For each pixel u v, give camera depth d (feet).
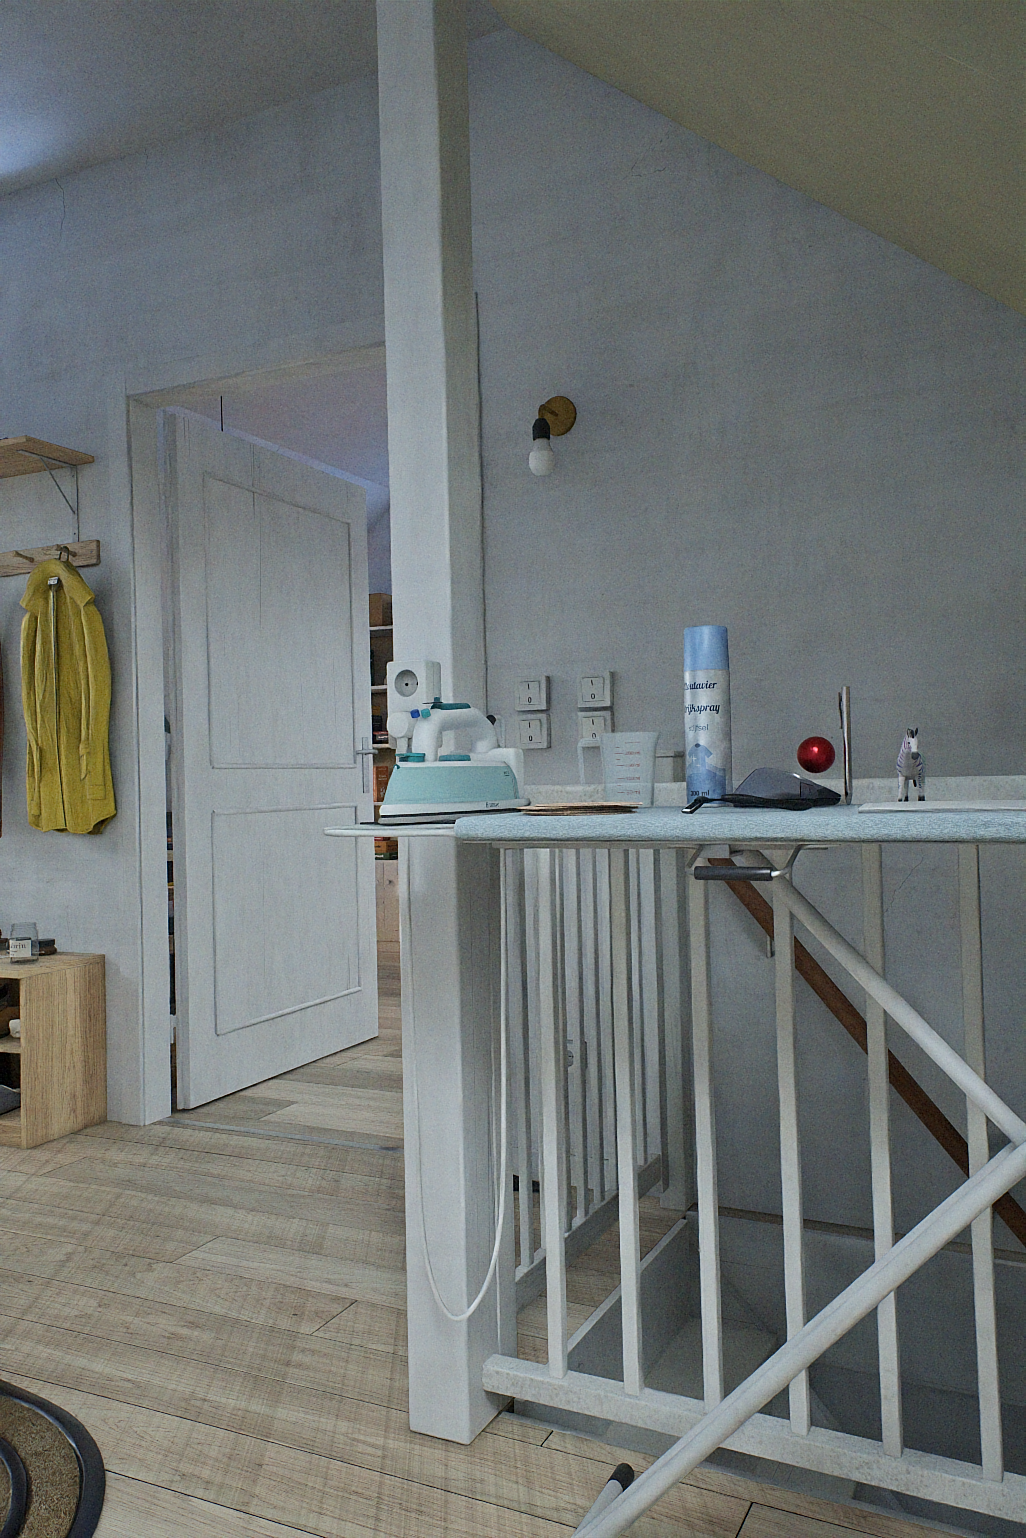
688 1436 4.520
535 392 9.187
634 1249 5.383
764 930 8.397
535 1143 9.195
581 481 9.016
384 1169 9.511
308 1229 8.292
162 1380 6.282
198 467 11.686
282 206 10.248
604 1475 5.335
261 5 8.983
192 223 10.687
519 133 9.245
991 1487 4.700
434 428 5.651
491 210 9.354
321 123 10.065
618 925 5.410
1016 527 7.673
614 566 8.897
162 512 19.893
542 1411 6.148
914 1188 7.957
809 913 4.215
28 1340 6.791
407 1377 6.228
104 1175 9.583
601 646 8.944
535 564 9.188
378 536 24.182
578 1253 7.028
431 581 5.660
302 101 10.150
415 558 5.699
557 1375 5.549
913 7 4.873
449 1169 5.619
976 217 6.585
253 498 12.452
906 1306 7.771
